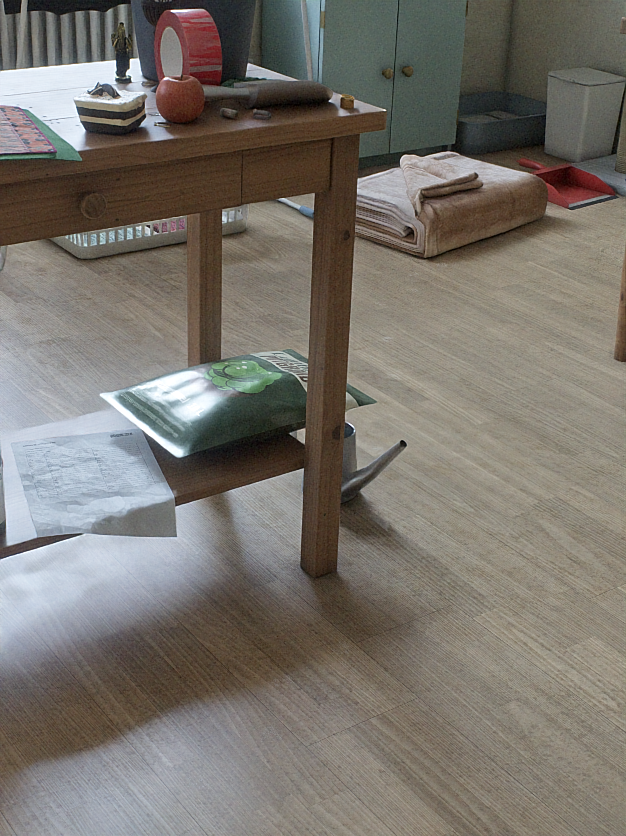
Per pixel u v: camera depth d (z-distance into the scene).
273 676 1.896
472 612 2.060
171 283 3.323
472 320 3.171
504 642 1.992
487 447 2.571
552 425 2.670
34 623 1.991
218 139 1.674
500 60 4.944
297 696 1.857
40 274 3.347
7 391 2.719
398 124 4.318
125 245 3.502
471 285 3.390
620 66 4.519
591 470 2.501
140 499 1.938
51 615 2.011
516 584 2.137
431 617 2.044
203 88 1.739
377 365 2.909
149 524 1.918
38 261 3.433
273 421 2.066
